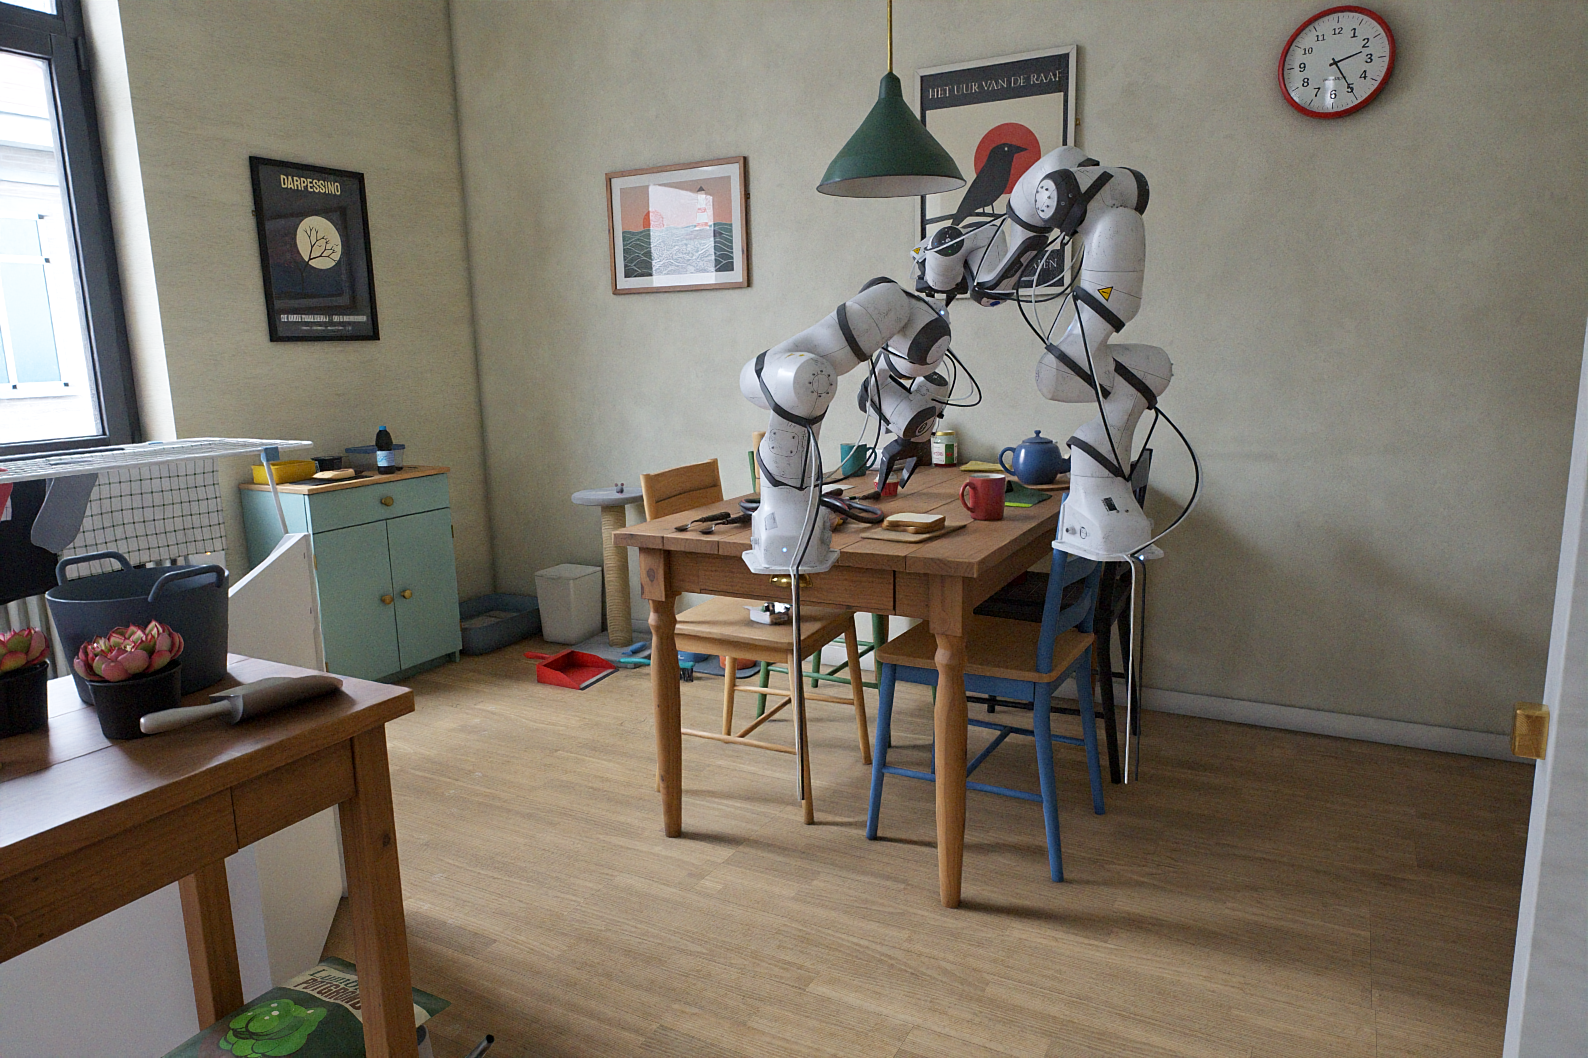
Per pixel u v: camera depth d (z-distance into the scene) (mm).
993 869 2264
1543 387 2587
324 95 3595
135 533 2662
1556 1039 403
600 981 1901
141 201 3095
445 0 4032
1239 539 2992
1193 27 2822
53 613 1182
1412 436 2741
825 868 2287
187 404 3243
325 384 3674
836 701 2835
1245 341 2895
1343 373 2793
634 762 2895
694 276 3713
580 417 4089
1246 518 2973
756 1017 1789
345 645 3402
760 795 2663
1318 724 2965
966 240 2216
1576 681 380
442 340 4130
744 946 2000
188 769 1008
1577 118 2466
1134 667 2966
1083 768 2778
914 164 2321
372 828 1221
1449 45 2559
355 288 3746
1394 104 2634
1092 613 2419
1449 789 2596
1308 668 2963
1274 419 2893
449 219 4121
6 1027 1535
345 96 3668
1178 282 2952
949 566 1924
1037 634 2425
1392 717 2881
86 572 2558
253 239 3400
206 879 1426
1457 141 2585
